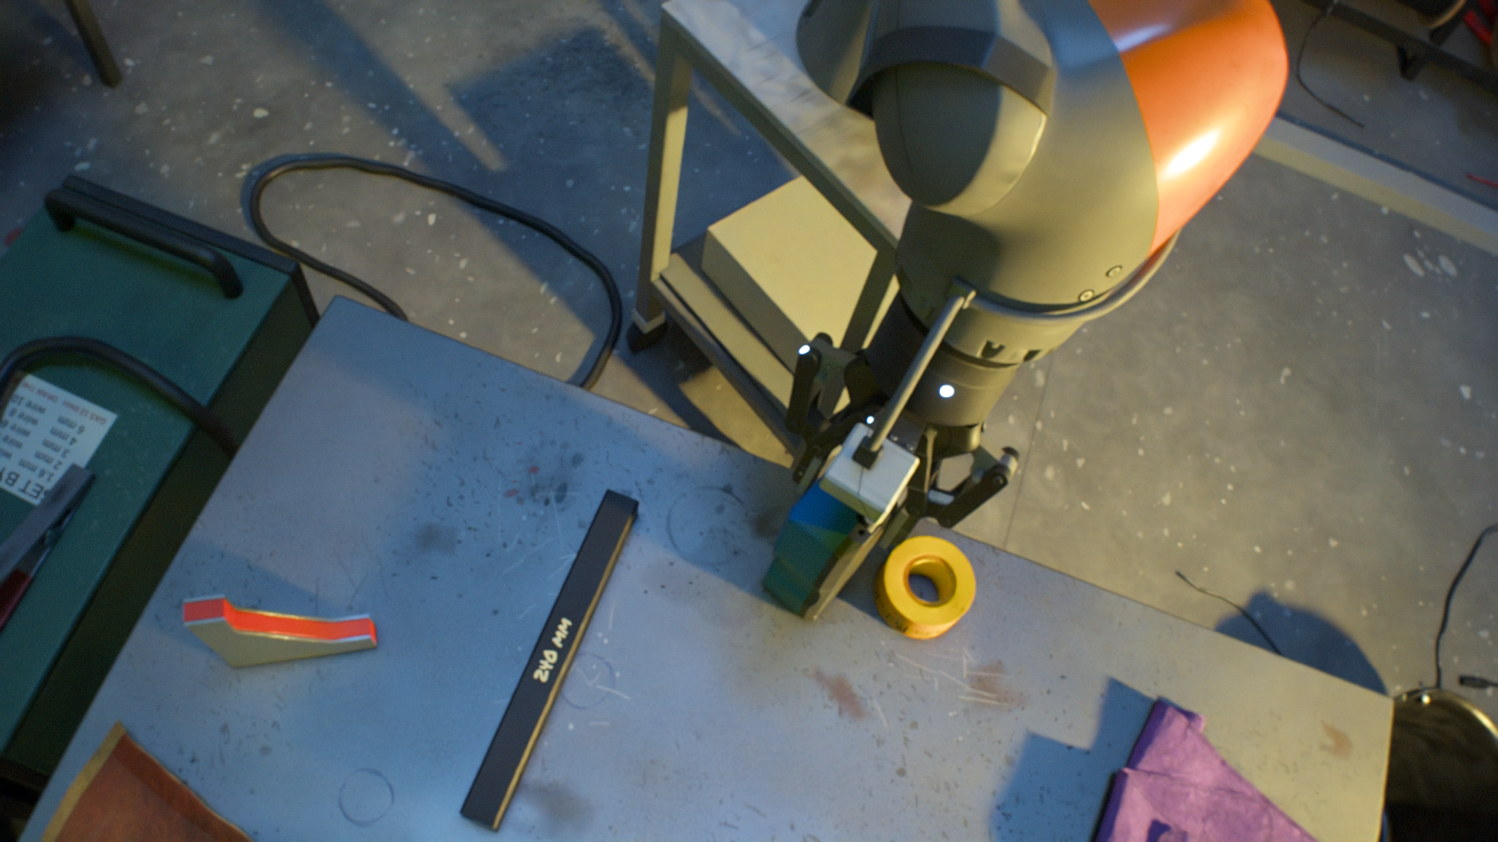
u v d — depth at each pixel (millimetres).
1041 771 724
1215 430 1816
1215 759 733
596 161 1934
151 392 975
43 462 931
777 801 698
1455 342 1979
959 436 584
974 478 593
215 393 986
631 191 1911
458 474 779
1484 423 1897
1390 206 2117
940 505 622
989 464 592
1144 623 781
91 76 1922
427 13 2066
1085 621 777
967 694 744
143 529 939
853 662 746
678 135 1319
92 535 906
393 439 786
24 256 1026
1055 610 779
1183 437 1803
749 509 790
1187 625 783
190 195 1817
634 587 755
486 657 722
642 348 1756
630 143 1961
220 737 676
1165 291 1942
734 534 780
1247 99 402
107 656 944
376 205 1844
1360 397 1887
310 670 704
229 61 1966
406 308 1757
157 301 1019
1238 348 1903
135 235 986
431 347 823
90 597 885
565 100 1993
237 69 1958
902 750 722
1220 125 403
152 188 1817
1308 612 1677
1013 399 1799
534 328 1765
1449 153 2238
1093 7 396
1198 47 389
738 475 802
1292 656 1639
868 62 433
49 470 928
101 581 895
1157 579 1677
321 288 1758
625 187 1913
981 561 790
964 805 708
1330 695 768
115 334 998
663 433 811
